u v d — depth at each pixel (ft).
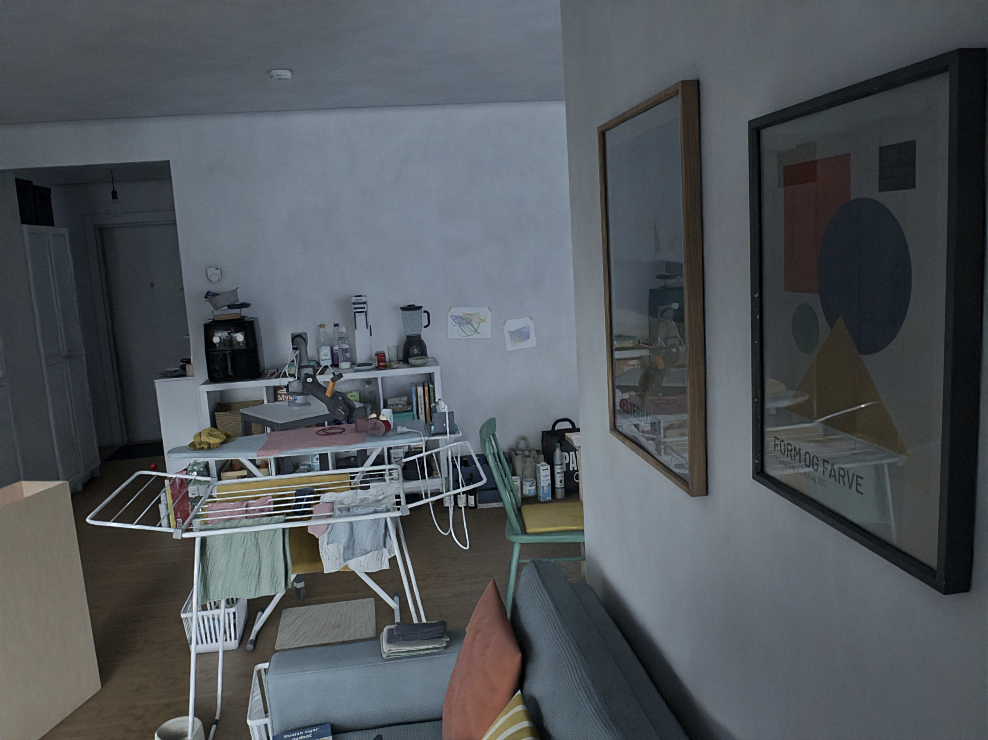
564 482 17.261
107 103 14.411
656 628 5.666
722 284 4.113
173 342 24.665
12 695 8.901
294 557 9.212
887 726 2.952
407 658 6.937
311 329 17.126
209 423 15.833
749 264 3.792
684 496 4.908
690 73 4.283
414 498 17.628
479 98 16.424
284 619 12.063
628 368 5.630
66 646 9.763
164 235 24.168
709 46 4.017
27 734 9.087
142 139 16.061
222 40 10.826
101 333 24.020
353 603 12.491
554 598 6.024
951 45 2.347
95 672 10.250
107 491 19.593
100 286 23.821
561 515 11.401
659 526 5.427
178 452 11.039
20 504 9.134
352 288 17.131
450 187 17.132
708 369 4.384
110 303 24.216
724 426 4.233
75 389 19.830
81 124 15.844
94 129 15.895
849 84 2.875
